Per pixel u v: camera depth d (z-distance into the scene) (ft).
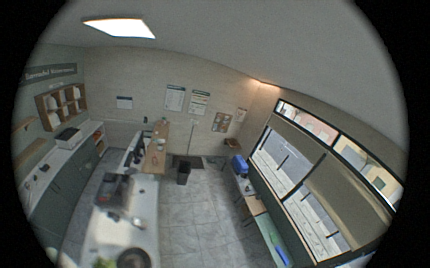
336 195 2.631
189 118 8.788
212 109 8.829
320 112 3.897
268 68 3.801
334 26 0.433
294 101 5.400
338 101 2.384
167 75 6.493
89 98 5.297
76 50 2.686
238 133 10.961
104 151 7.254
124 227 2.377
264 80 7.024
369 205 1.187
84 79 4.410
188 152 10.777
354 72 0.791
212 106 8.678
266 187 7.021
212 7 1.123
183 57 6.061
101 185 2.870
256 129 8.652
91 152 5.367
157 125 7.387
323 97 3.170
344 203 2.189
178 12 1.380
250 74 7.005
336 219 2.256
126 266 1.291
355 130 2.277
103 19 1.051
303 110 4.915
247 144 9.592
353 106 1.766
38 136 1.632
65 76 2.690
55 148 2.798
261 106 8.213
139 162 5.532
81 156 4.272
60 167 2.509
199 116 8.908
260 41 1.898
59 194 2.163
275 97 6.842
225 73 7.348
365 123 1.833
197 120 8.866
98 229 1.861
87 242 1.336
